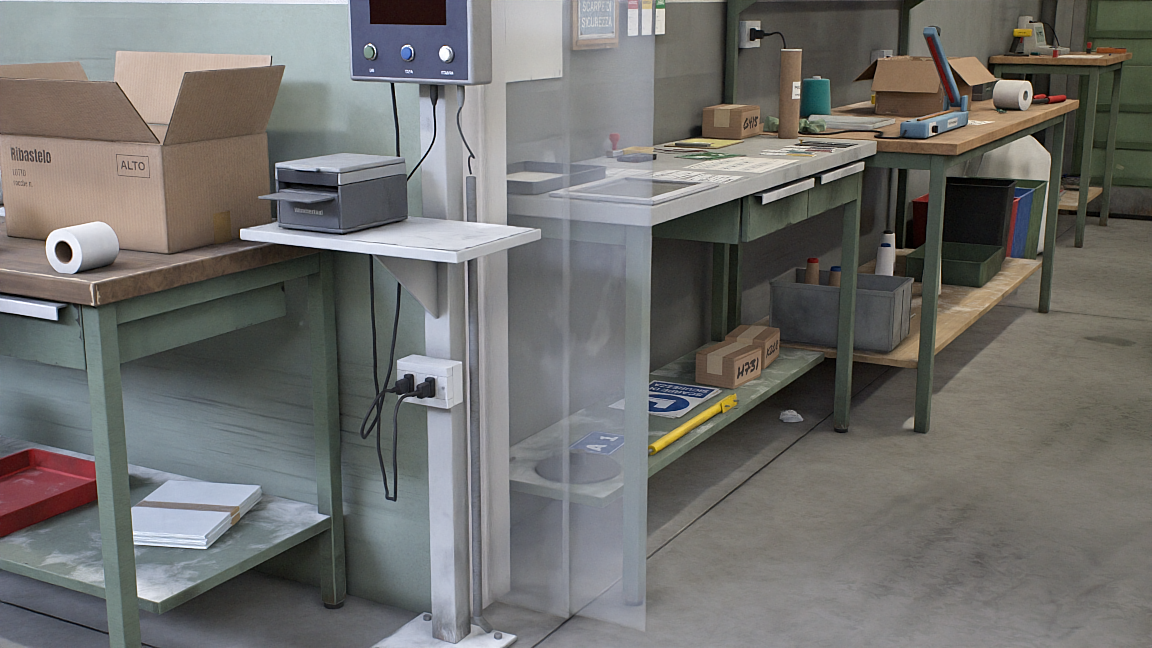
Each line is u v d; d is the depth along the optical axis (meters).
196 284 2.555
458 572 2.834
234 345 3.133
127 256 2.537
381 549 3.043
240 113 2.654
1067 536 3.469
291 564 3.188
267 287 2.780
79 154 2.601
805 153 3.762
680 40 4.058
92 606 3.062
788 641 2.899
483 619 2.869
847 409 4.270
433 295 2.682
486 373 2.943
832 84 5.290
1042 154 7.079
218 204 2.658
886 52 5.662
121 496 2.449
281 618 3.002
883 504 3.682
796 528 3.514
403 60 2.535
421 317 2.857
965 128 4.489
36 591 3.140
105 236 2.415
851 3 5.372
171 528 2.841
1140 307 6.023
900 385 4.809
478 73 2.484
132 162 2.545
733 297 4.499
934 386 4.798
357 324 2.945
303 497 3.126
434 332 2.717
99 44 3.143
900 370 5.002
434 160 2.633
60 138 2.618
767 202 3.389
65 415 3.465
